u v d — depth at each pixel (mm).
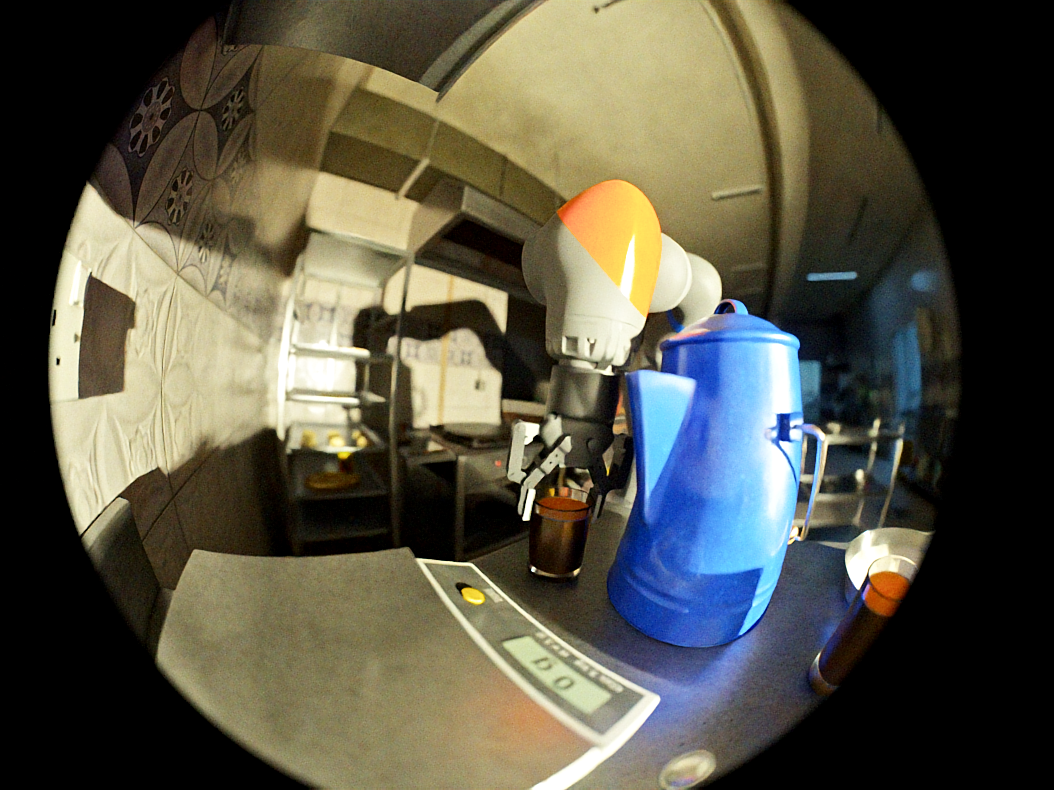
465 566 224
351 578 138
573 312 239
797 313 4516
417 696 60
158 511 104
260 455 843
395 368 1070
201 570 69
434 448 1240
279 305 1182
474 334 2114
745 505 133
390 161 1257
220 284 333
